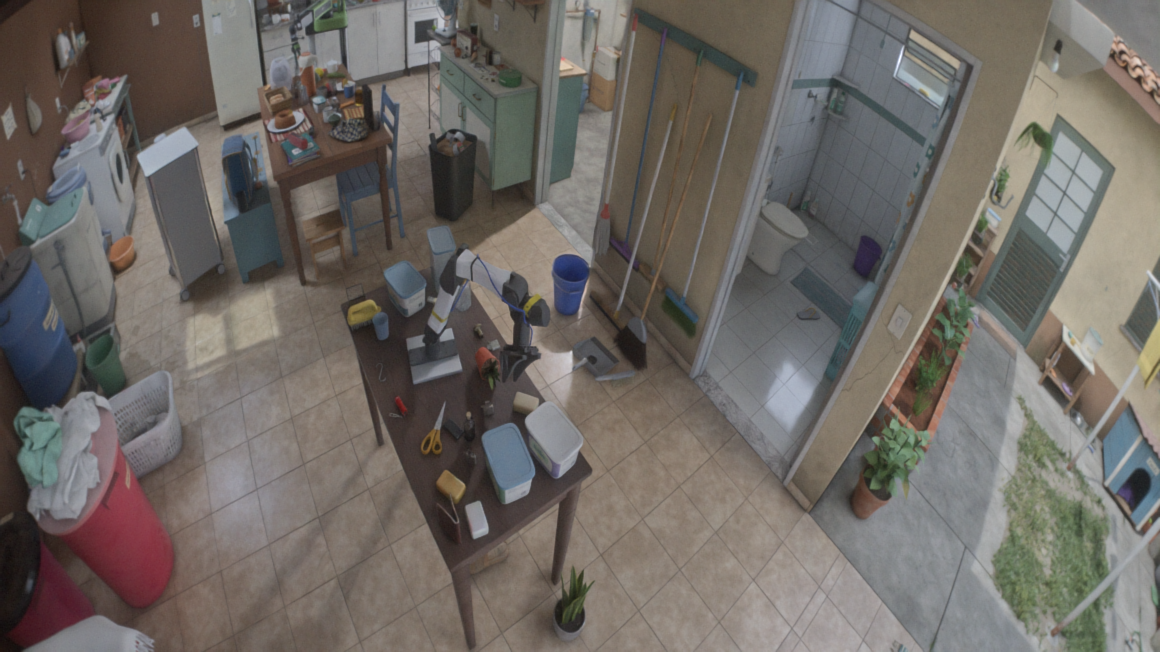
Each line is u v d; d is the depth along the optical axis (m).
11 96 1.498
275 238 3.044
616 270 3.501
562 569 2.099
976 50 1.314
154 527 1.593
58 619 1.062
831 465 2.397
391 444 2.475
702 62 2.402
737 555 2.386
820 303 3.953
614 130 3.111
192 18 3.871
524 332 1.542
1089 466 3.197
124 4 3.147
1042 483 2.971
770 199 4.526
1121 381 3.188
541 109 3.708
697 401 3.039
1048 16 1.032
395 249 3.511
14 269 1.312
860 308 2.994
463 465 1.586
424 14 5.375
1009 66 1.223
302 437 2.375
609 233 3.399
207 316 2.749
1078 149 3.246
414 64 5.702
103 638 0.779
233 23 3.877
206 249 2.833
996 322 4.517
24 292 1.357
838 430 2.312
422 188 4.099
